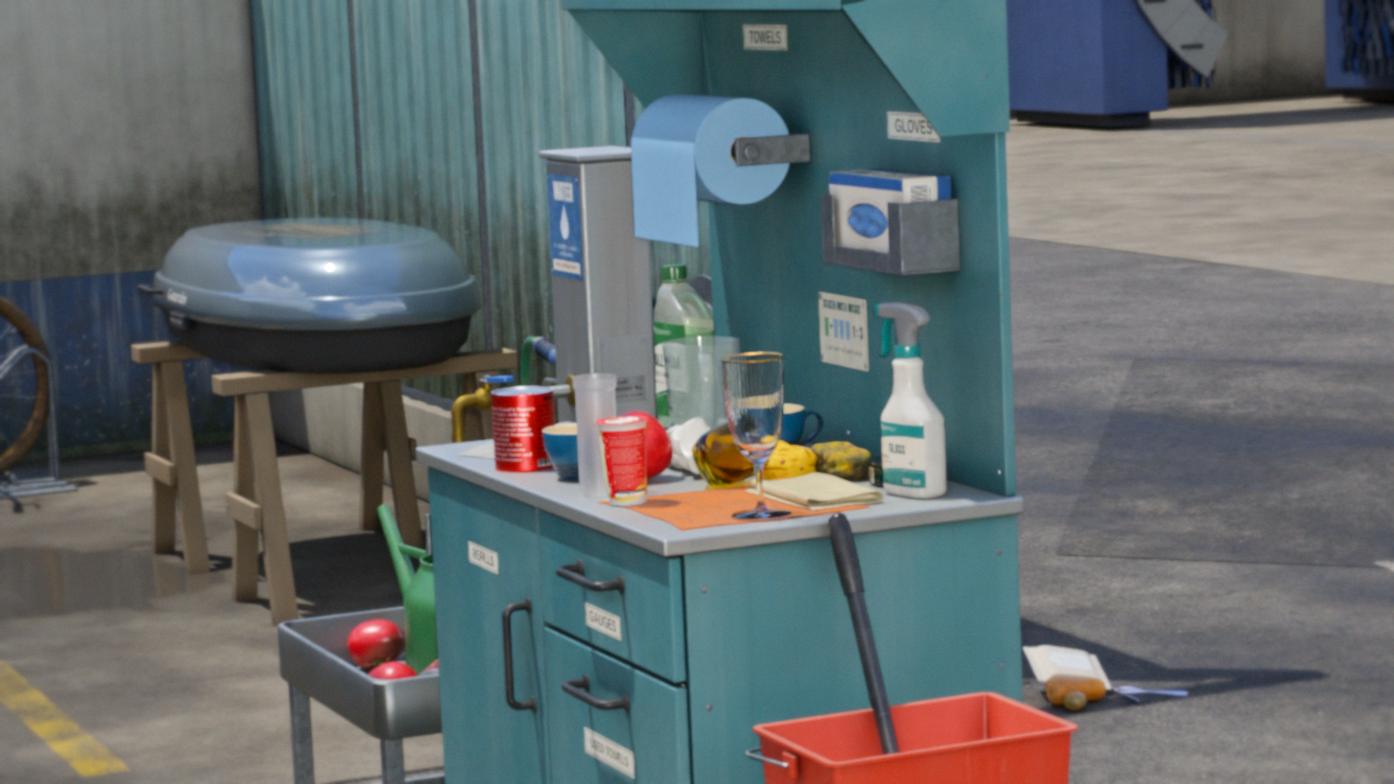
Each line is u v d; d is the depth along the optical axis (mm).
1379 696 7064
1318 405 11326
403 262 8343
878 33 4101
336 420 10892
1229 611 8004
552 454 4523
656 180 4783
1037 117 28342
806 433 4797
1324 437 10620
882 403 4561
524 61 9028
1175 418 11169
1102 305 14638
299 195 11123
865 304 4577
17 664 7986
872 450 4603
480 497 4700
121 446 11456
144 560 9316
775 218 4826
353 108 10498
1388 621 7813
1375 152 23405
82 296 11358
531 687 4578
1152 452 10466
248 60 11503
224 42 11462
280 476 10745
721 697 4123
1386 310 13995
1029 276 16007
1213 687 7214
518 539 4571
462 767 4887
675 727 4108
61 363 11353
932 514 4202
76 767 6922
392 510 9987
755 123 4680
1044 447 10675
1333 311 14041
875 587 4194
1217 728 6844
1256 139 25366
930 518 4201
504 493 4570
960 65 4151
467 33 9446
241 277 8451
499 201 9333
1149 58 27198
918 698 4236
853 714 4074
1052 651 7219
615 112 8477
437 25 9642
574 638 4425
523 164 9094
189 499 9105
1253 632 7756
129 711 7427
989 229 4231
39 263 11286
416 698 5158
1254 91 30984
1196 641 7685
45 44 11214
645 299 5460
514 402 4618
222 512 10084
